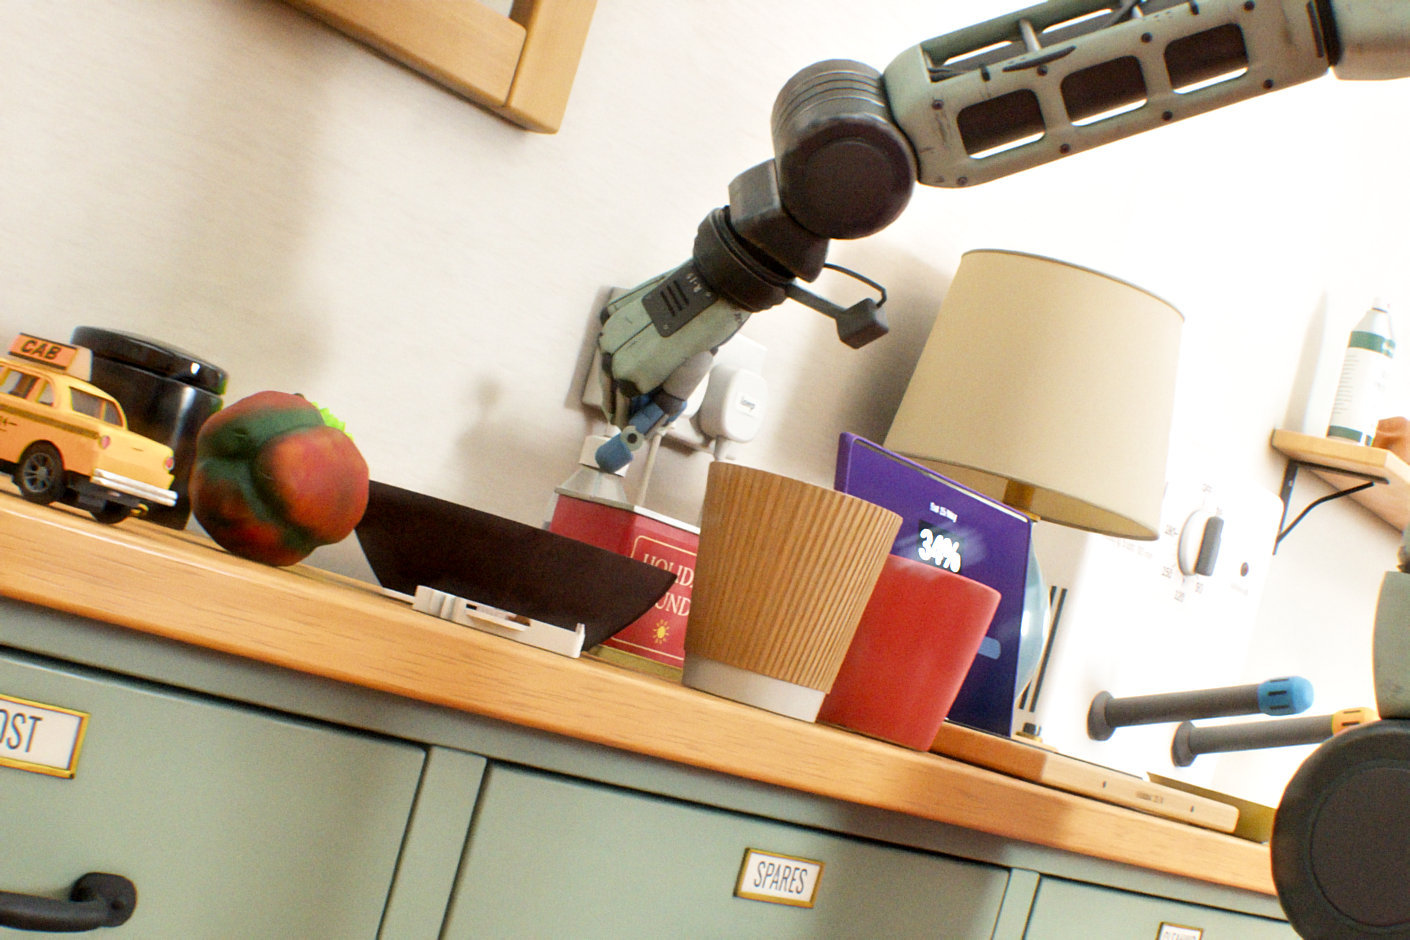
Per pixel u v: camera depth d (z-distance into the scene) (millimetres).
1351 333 2474
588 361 1624
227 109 1343
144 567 779
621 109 1602
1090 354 1746
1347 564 2699
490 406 1558
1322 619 2670
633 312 1335
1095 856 1394
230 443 980
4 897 735
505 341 1558
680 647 1405
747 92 1702
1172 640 2172
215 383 1210
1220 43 1230
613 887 1041
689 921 1089
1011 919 1326
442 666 899
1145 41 1217
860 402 1879
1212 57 1235
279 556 1017
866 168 1249
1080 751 2072
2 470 827
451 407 1530
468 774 957
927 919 1253
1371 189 2575
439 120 1474
